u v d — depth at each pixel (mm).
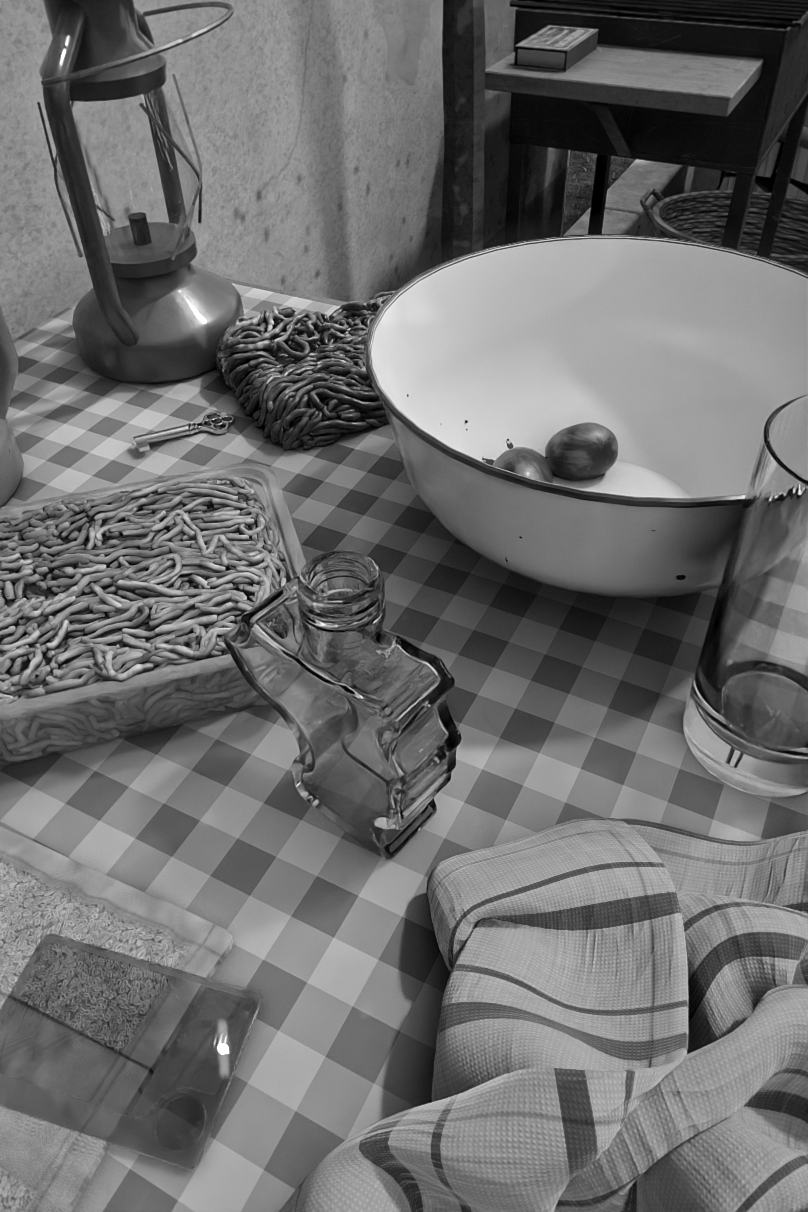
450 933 294
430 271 470
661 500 326
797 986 254
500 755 377
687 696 397
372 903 331
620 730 385
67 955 315
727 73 1033
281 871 341
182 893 336
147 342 581
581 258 503
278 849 348
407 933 322
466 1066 253
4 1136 275
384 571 462
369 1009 303
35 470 535
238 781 371
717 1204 220
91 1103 280
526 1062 241
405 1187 236
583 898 295
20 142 659
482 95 1021
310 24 915
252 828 355
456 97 1012
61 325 668
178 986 306
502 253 493
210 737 388
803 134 1589
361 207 1111
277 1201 264
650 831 340
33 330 663
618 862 302
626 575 369
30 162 672
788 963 264
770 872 324
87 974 310
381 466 528
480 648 421
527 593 447
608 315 518
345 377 551
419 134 1185
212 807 362
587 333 524
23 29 634
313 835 352
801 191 2284
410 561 467
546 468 471
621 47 1130
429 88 1172
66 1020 299
